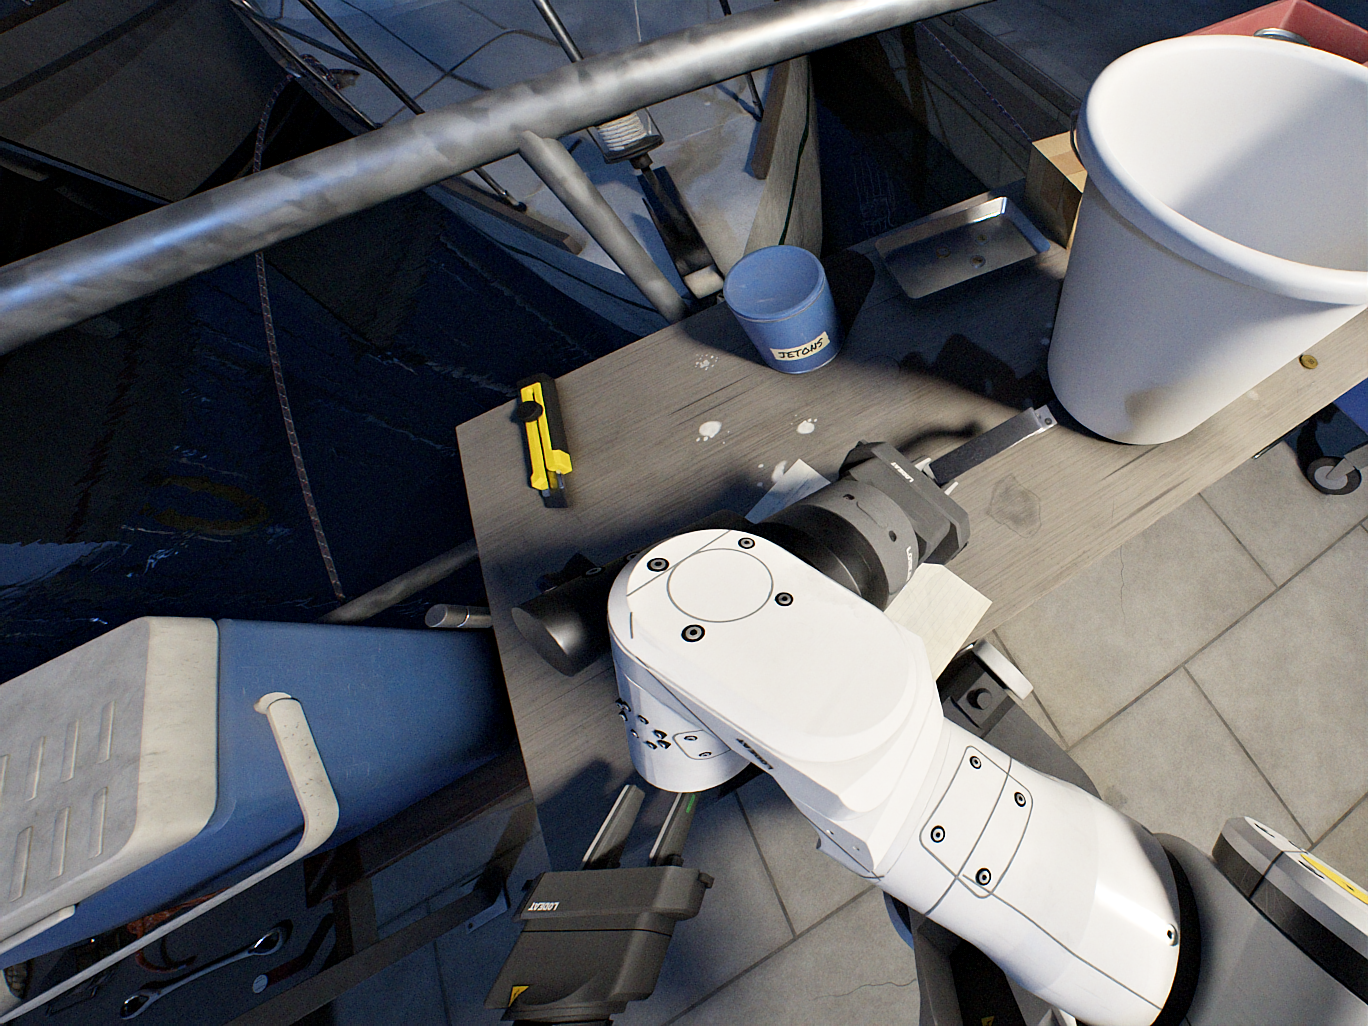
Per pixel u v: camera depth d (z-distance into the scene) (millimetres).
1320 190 335
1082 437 486
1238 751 1083
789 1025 887
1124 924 122
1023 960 121
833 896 975
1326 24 533
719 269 956
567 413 499
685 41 350
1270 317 253
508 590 423
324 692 502
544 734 376
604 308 1705
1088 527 448
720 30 355
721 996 904
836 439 485
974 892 122
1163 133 345
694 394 507
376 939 761
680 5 1609
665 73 355
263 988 648
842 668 125
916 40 2738
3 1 2178
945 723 159
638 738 139
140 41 2522
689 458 477
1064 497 460
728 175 1204
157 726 374
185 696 398
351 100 1402
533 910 230
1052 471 471
